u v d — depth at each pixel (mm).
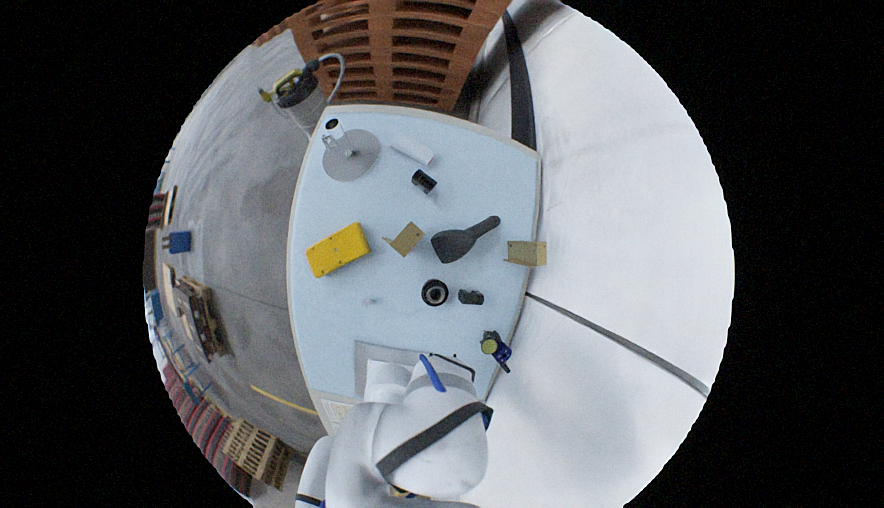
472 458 61
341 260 300
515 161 356
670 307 79
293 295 313
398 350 379
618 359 154
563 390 247
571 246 307
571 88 186
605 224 216
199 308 562
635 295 149
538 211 395
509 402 402
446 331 404
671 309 77
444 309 392
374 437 73
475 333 422
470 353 433
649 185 104
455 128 313
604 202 212
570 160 283
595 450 101
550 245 376
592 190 237
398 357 381
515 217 384
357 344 355
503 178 360
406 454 62
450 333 407
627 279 168
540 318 381
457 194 348
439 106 992
